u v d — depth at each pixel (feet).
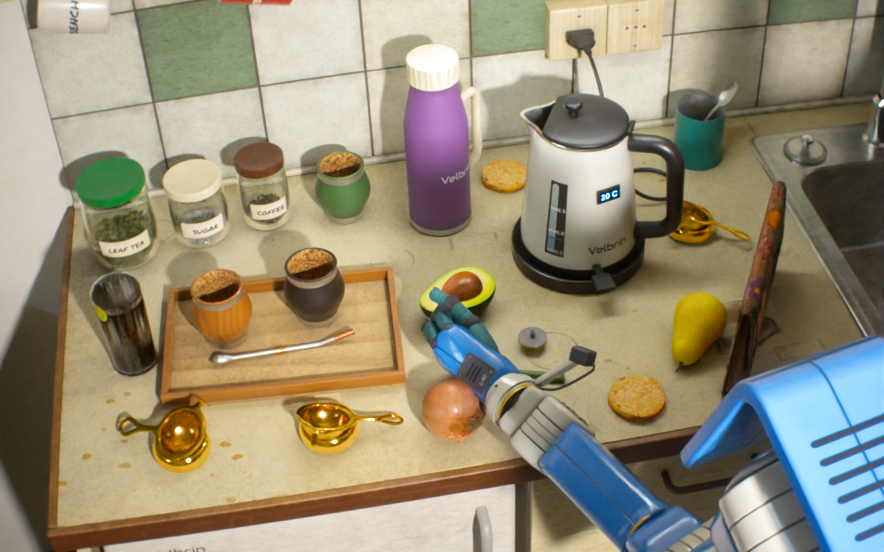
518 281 5.401
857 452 2.245
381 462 4.677
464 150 5.398
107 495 4.585
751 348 4.610
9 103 5.481
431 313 5.092
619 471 3.978
